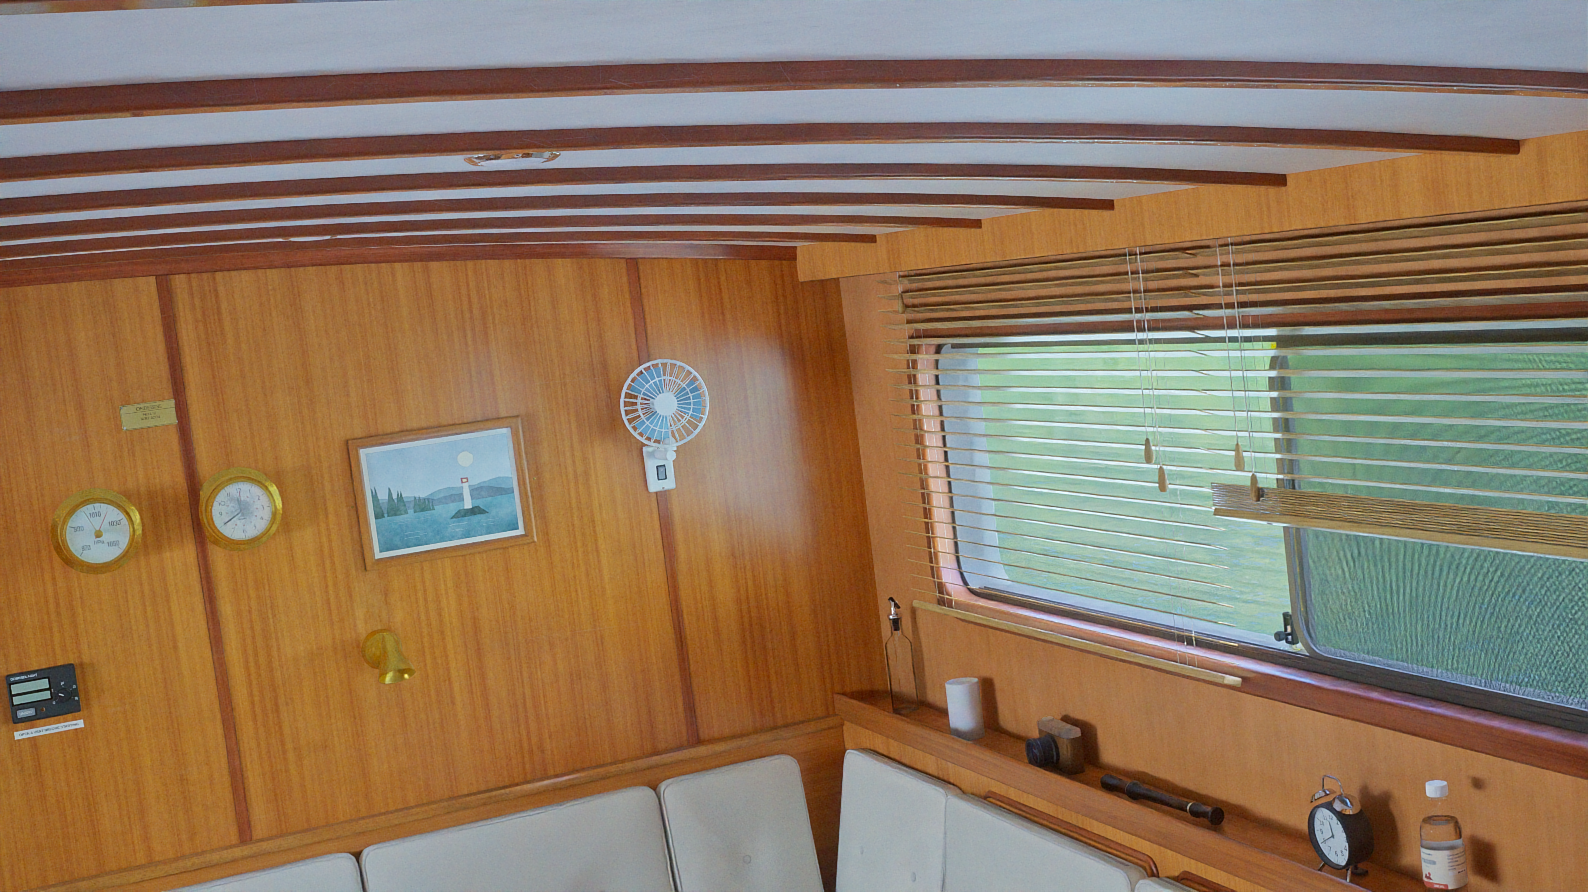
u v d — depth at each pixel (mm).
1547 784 2612
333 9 1096
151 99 1326
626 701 4289
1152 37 1495
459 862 4059
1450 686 2815
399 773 4102
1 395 3781
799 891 4306
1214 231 2942
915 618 4343
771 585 4412
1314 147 2265
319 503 4020
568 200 2831
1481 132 2283
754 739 4368
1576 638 2581
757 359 4381
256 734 3987
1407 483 2688
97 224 2586
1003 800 3770
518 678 4194
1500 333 2617
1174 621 3271
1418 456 2811
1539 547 2475
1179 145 2393
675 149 2205
